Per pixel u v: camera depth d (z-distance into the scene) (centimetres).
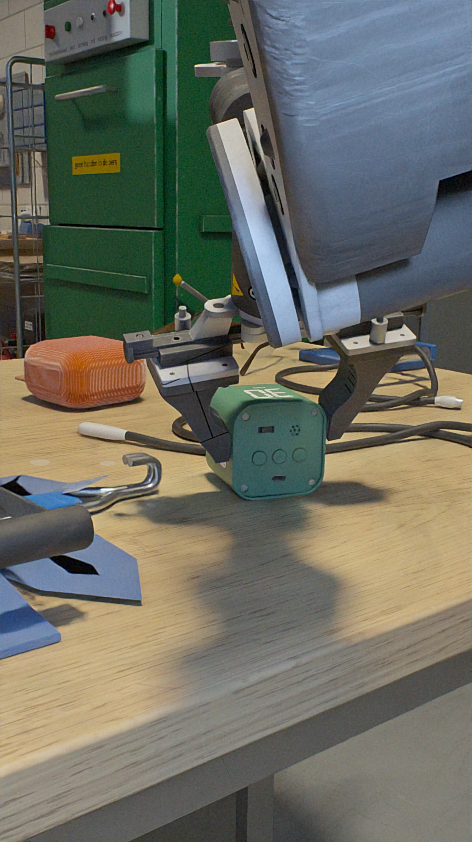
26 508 38.1
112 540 45.7
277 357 104.4
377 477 57.3
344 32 11.3
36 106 454.7
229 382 46.4
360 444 63.9
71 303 315.8
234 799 159.2
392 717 43.8
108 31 266.5
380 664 36.8
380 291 20.1
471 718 186.0
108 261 289.5
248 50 13.6
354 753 173.3
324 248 16.0
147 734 30.0
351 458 61.7
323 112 12.4
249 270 19.4
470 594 40.0
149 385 86.5
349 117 12.6
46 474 56.9
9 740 28.3
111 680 32.1
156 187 262.7
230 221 270.1
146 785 30.4
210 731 31.7
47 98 313.5
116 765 29.5
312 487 53.5
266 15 11.2
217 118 25.8
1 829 27.2
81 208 302.6
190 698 31.1
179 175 259.1
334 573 41.9
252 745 38.2
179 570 42.0
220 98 26.3
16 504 39.0
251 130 20.1
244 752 38.0
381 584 40.7
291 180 14.1
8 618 35.9
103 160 285.8
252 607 38.2
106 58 283.2
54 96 308.8
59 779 28.2
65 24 286.4
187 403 47.6
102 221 291.5
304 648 34.6
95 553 43.1
